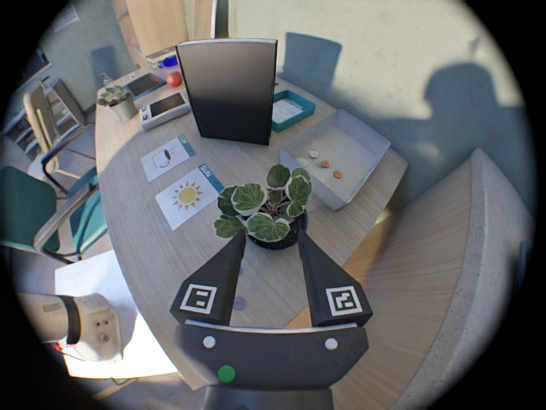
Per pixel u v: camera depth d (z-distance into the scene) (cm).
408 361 8.5
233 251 12.5
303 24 36.1
